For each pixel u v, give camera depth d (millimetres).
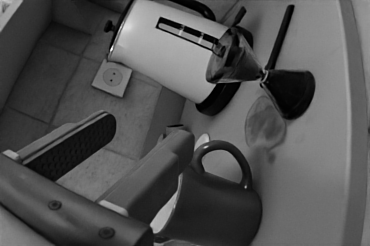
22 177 89
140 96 731
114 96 704
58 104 644
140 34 433
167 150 136
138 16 429
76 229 71
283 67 348
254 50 454
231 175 375
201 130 555
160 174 120
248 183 290
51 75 653
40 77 640
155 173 120
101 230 72
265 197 286
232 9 673
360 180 197
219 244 269
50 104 634
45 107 627
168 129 630
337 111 230
